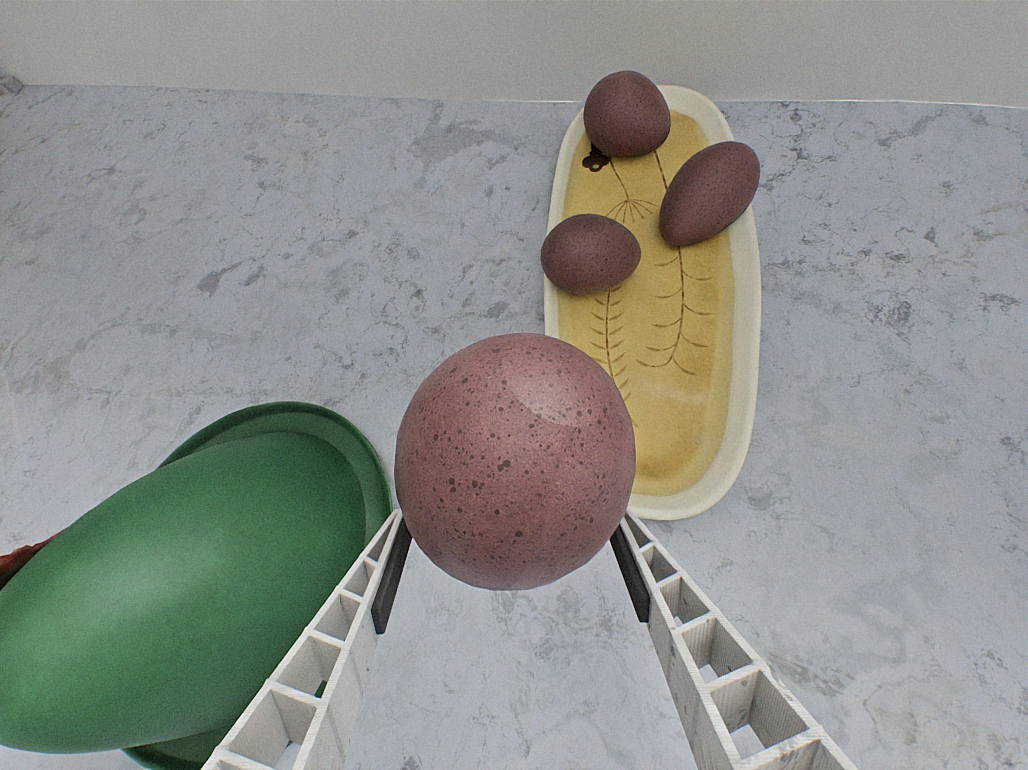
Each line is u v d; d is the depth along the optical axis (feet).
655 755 0.751
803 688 0.750
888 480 0.846
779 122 1.236
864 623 0.769
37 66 2.057
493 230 1.285
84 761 0.917
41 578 0.641
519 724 0.802
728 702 0.219
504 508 0.236
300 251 1.400
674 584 0.279
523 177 1.346
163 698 0.669
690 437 0.905
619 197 1.194
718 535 0.860
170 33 1.672
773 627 0.789
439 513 0.253
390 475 1.037
